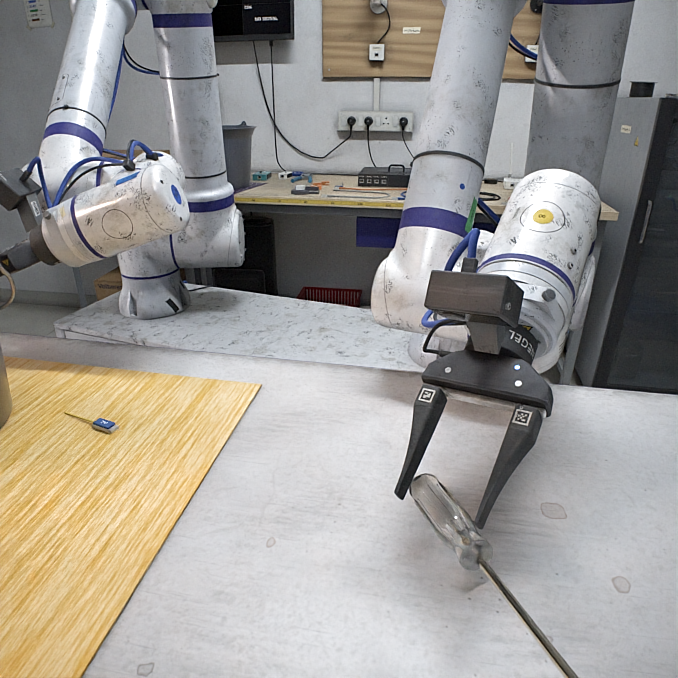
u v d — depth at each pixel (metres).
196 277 2.725
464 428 0.613
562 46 0.714
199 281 2.706
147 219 0.689
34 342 0.825
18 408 0.640
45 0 2.236
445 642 0.367
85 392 0.677
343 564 0.433
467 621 0.383
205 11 1.047
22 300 3.021
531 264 0.467
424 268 0.637
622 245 1.761
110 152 0.922
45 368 0.737
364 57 2.099
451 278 0.401
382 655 0.358
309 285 2.626
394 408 0.653
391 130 2.193
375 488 0.519
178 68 1.076
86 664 0.344
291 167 2.378
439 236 0.637
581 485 0.520
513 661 0.353
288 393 0.686
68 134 0.809
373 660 0.355
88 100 0.848
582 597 0.399
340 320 1.351
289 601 0.399
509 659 0.354
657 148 1.558
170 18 1.022
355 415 0.639
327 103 2.224
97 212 0.684
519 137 2.138
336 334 1.272
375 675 0.345
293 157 2.356
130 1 0.970
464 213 0.647
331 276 2.582
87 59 0.871
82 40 0.883
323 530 0.468
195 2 1.020
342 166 2.333
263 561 0.435
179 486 0.514
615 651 0.356
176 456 0.558
